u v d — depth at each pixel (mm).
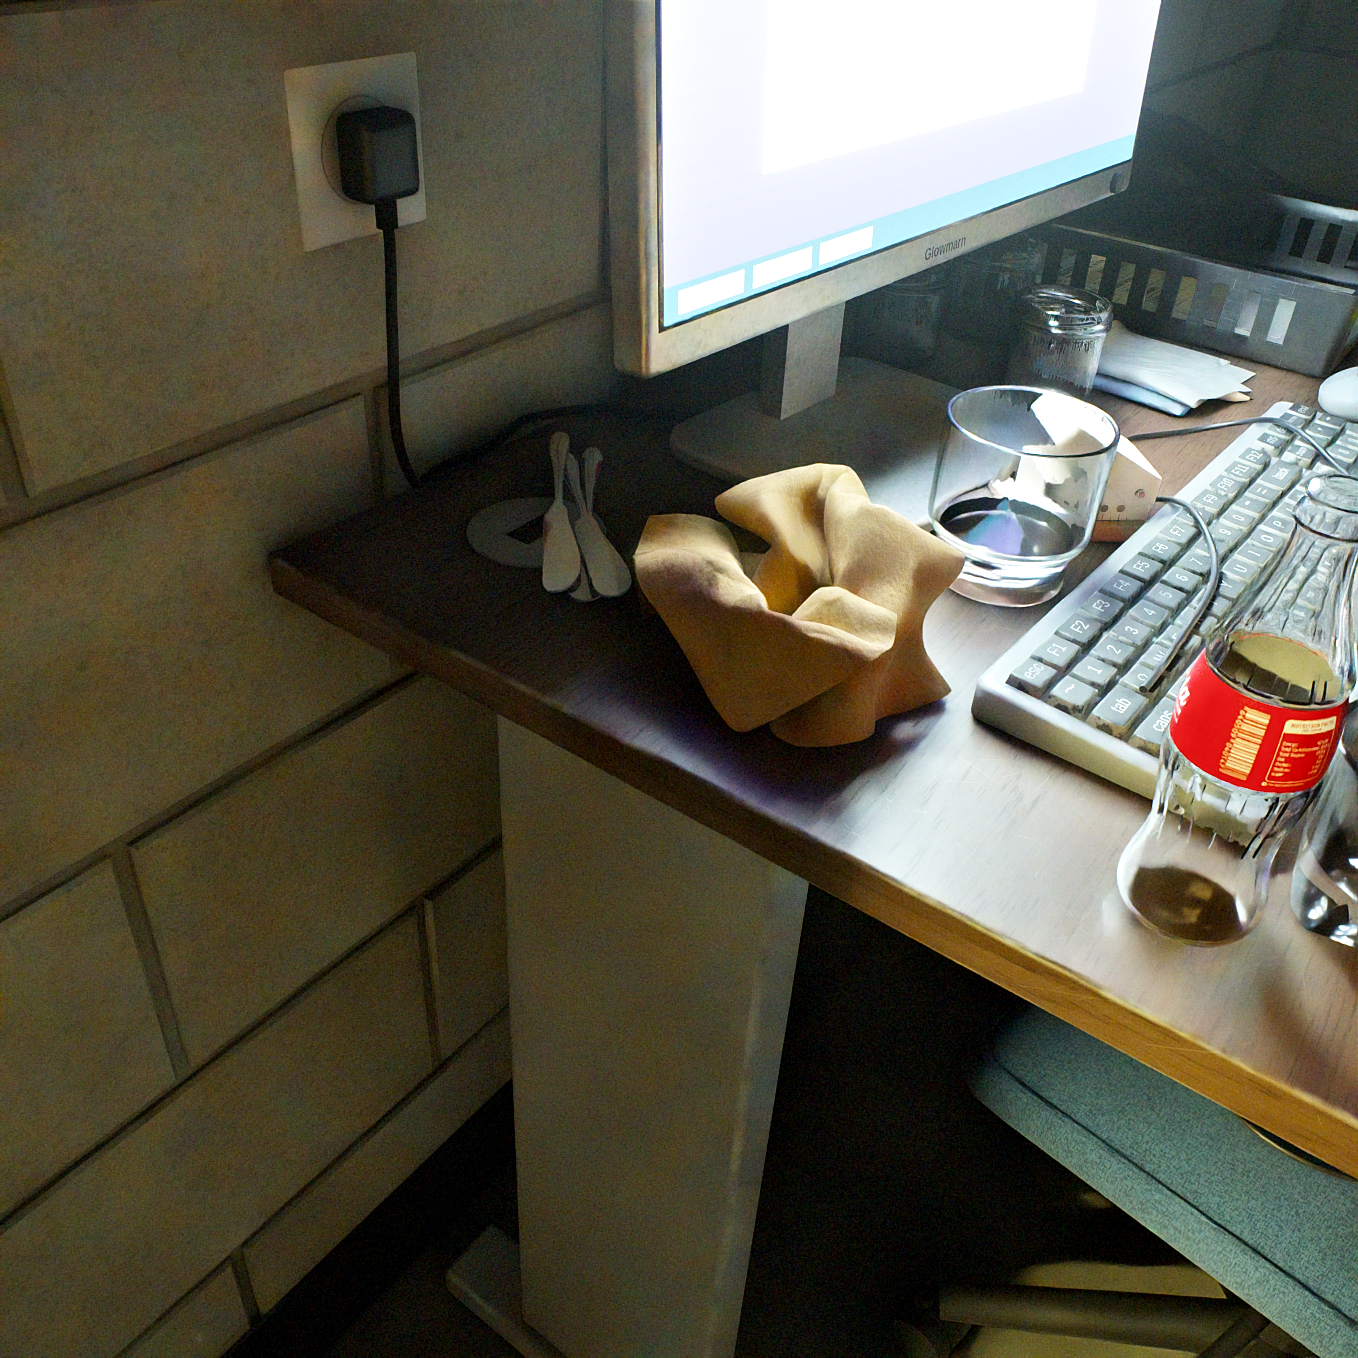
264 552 661
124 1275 800
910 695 558
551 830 669
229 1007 782
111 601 596
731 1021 648
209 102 538
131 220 530
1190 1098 723
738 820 510
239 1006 789
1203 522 659
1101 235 1184
